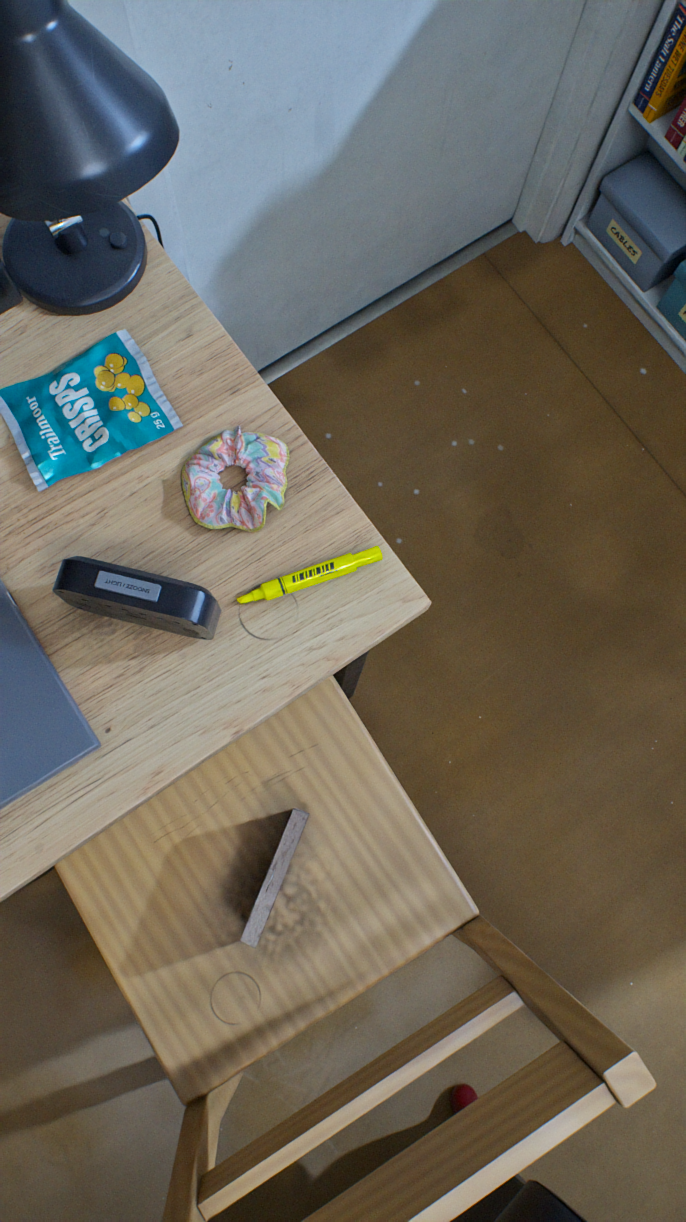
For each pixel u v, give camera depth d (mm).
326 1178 1321
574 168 1496
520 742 1478
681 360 1632
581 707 1496
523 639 1518
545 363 1637
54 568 750
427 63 1144
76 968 1370
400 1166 614
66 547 755
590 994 1395
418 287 1658
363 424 1593
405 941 972
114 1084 1336
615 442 1608
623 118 1380
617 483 1590
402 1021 1374
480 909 1416
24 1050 1341
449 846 1436
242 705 731
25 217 502
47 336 797
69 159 476
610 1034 607
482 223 1637
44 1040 1346
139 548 757
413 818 1002
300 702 1025
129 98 483
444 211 1510
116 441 765
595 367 1640
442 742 1473
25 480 766
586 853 1443
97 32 478
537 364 1636
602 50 1276
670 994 1400
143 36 850
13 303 756
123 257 797
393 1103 1348
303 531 767
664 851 1449
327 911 975
